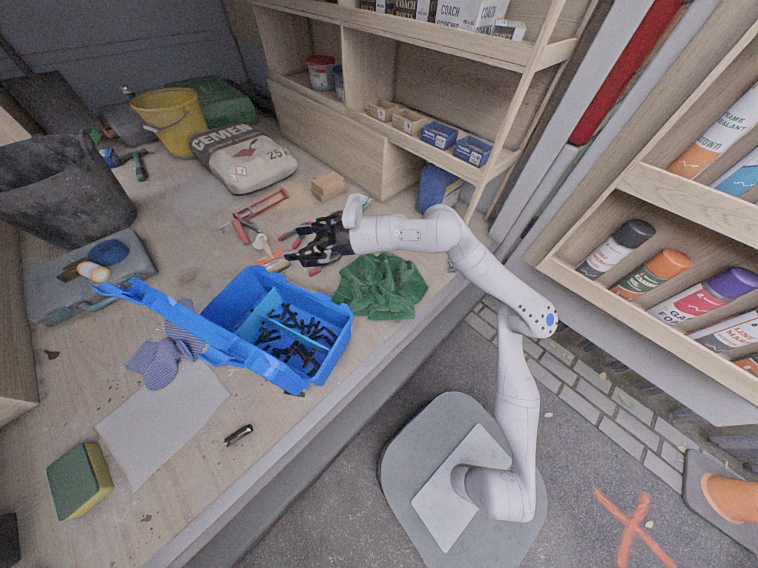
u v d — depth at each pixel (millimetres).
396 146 995
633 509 979
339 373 697
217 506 522
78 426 598
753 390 570
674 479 1040
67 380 660
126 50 1541
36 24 1277
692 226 564
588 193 678
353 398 796
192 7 1627
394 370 860
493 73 806
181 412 625
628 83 554
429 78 968
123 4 1432
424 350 907
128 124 1342
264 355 371
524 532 724
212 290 847
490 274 468
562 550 905
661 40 512
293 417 628
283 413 633
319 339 749
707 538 930
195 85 1617
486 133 928
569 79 684
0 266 790
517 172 936
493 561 686
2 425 587
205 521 507
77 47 1411
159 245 963
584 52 635
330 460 711
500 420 547
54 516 501
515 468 565
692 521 960
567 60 641
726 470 1043
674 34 447
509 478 546
